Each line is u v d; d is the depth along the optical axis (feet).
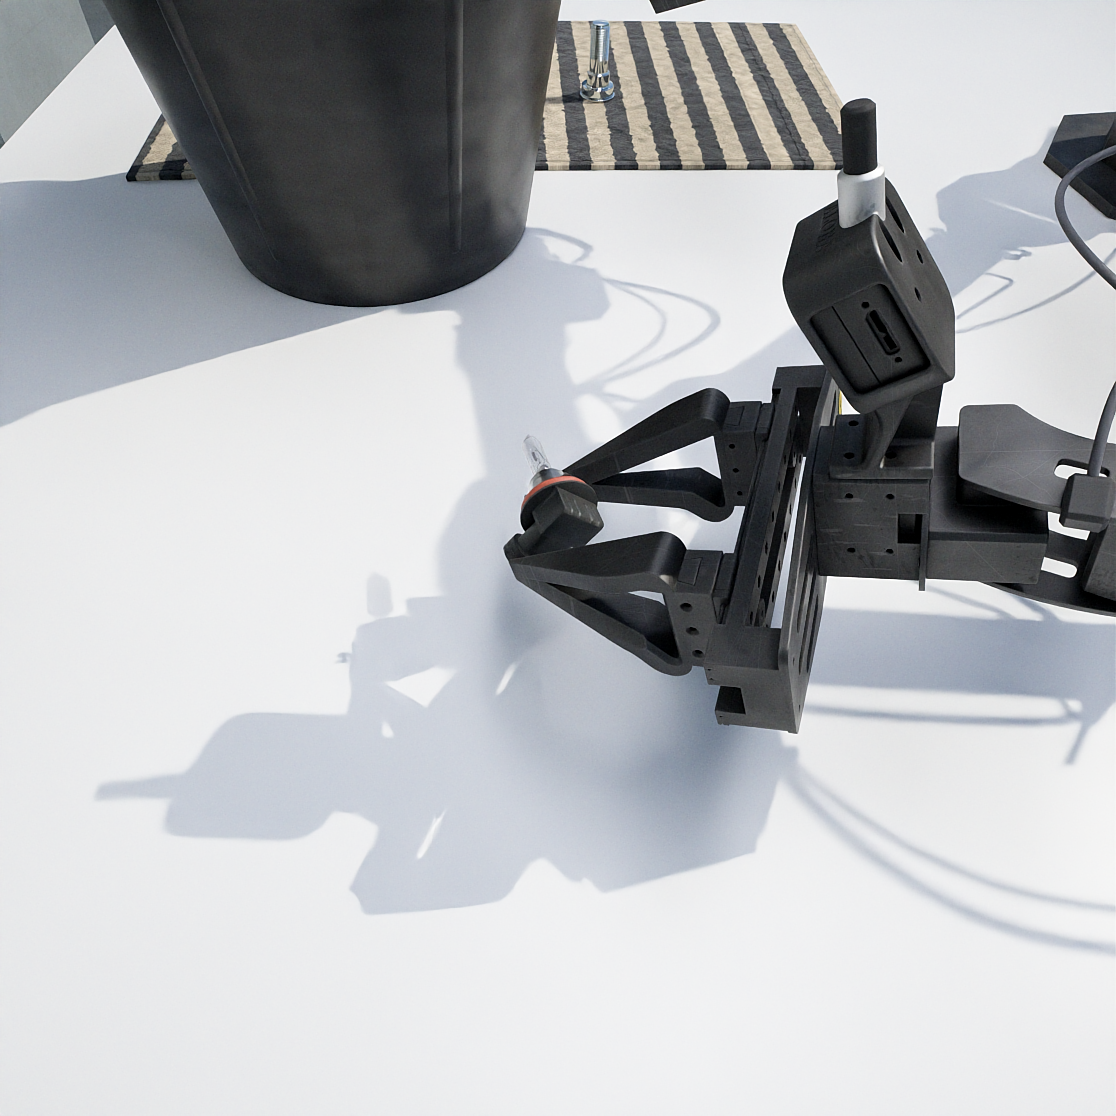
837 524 0.846
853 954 0.947
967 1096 0.858
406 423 1.474
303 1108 0.847
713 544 1.315
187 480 1.386
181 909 0.967
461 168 1.467
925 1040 0.891
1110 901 0.982
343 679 1.160
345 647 1.192
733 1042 0.891
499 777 1.075
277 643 1.194
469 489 1.380
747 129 2.154
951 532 0.813
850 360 0.678
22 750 1.086
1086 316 1.704
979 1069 0.873
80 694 1.138
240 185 1.450
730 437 0.995
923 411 0.761
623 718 1.129
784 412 0.993
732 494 1.063
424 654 1.186
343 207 1.452
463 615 1.228
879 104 2.299
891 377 0.678
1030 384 1.566
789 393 1.017
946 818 1.046
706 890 0.991
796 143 2.112
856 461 0.793
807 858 1.015
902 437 0.789
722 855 1.017
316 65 1.212
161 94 1.370
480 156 1.477
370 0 1.143
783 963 0.941
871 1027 0.900
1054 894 0.988
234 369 1.560
